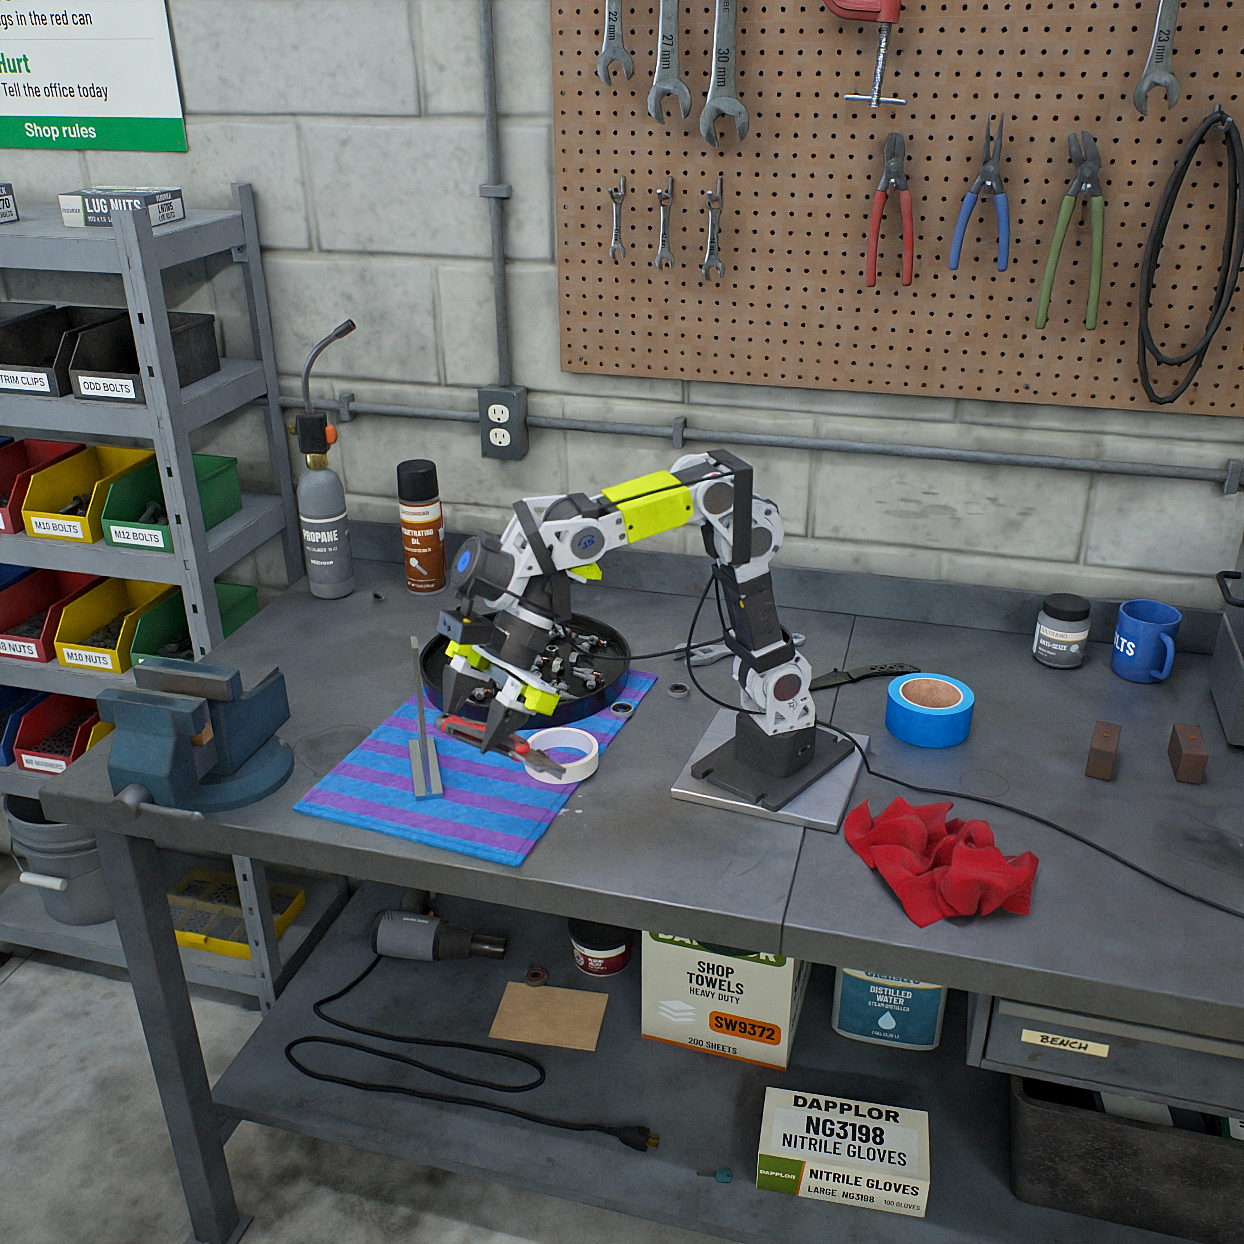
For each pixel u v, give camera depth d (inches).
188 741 53.34
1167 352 63.37
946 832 52.63
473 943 83.06
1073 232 62.11
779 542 52.19
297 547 84.38
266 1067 75.67
